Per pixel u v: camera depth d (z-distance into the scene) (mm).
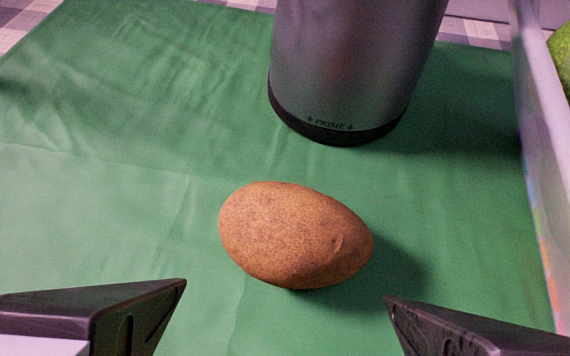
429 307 94
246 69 344
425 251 239
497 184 276
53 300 63
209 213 248
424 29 211
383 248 239
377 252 237
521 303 222
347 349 198
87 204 247
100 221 240
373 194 262
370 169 279
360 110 250
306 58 229
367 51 211
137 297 74
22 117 292
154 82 326
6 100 303
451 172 281
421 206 259
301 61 233
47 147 275
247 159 278
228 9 407
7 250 225
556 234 189
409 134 304
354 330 207
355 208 249
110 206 247
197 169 268
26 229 234
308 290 220
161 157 275
